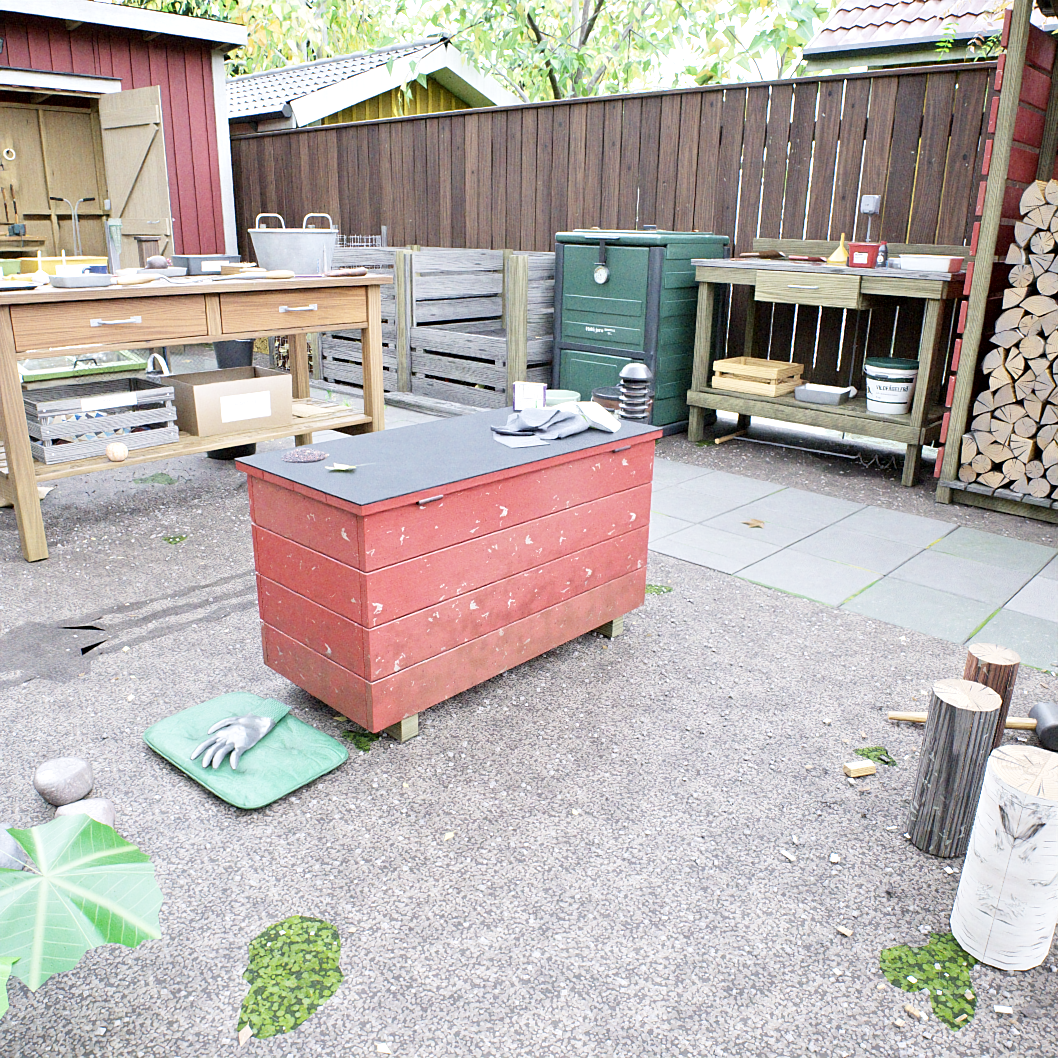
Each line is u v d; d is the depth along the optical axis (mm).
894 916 1385
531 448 1987
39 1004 1191
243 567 2756
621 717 1953
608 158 5128
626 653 2248
